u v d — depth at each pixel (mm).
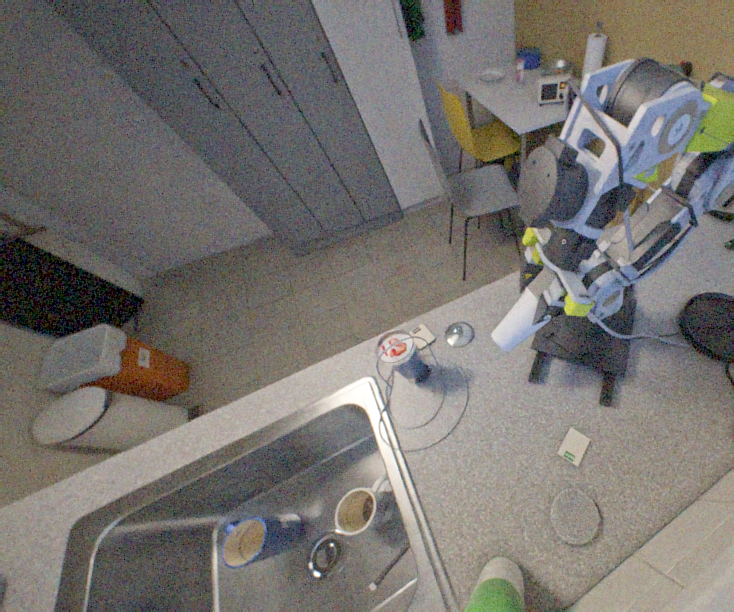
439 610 376
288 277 1927
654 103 192
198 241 1962
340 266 1970
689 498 437
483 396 527
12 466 992
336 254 2031
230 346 1657
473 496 444
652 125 216
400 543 555
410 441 489
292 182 1654
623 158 216
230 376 1559
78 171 1477
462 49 1910
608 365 525
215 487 506
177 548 508
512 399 523
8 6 1096
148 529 476
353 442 648
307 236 1925
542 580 391
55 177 1454
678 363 553
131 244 1797
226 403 1481
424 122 1792
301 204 1762
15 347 1145
